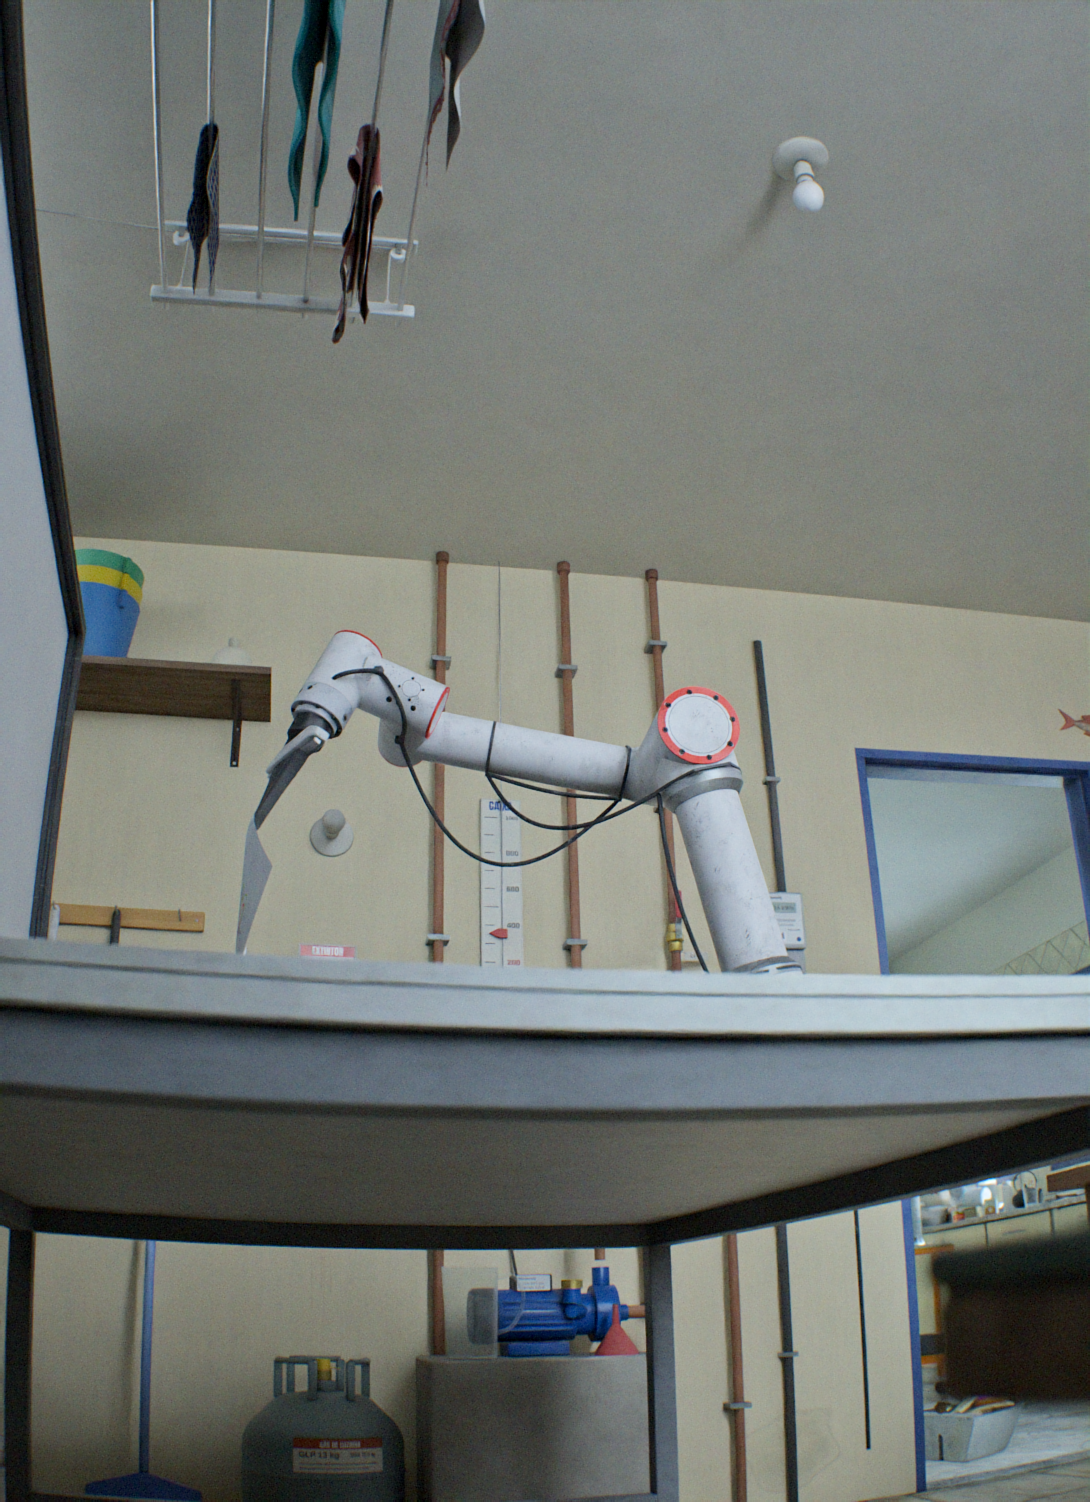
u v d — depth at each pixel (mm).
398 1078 668
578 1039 699
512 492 3554
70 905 3214
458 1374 2573
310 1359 2604
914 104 2353
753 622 3988
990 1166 1243
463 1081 675
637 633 3891
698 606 3973
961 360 3060
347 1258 3001
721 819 1758
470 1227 2196
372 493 3540
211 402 3159
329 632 3699
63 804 3338
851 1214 3272
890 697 3971
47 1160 1321
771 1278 3164
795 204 2455
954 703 4009
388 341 2986
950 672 4056
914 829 6325
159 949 656
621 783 1936
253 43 2204
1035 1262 174
